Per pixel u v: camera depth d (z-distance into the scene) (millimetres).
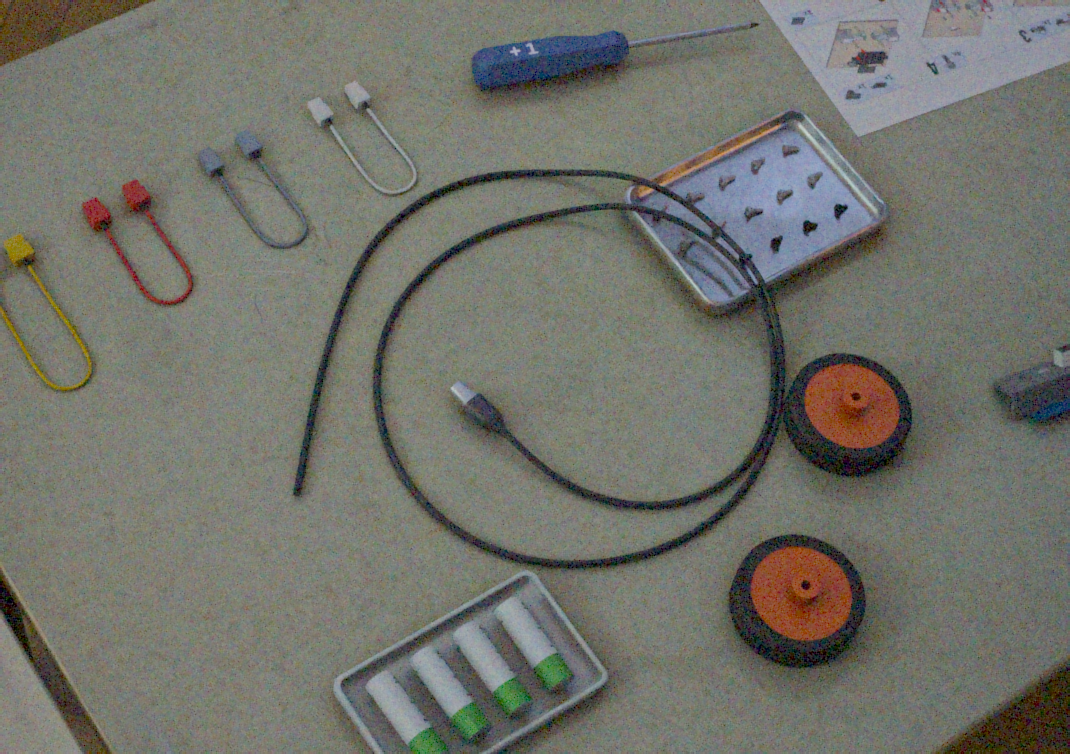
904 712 960
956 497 1026
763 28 1175
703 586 982
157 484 972
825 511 1012
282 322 1029
